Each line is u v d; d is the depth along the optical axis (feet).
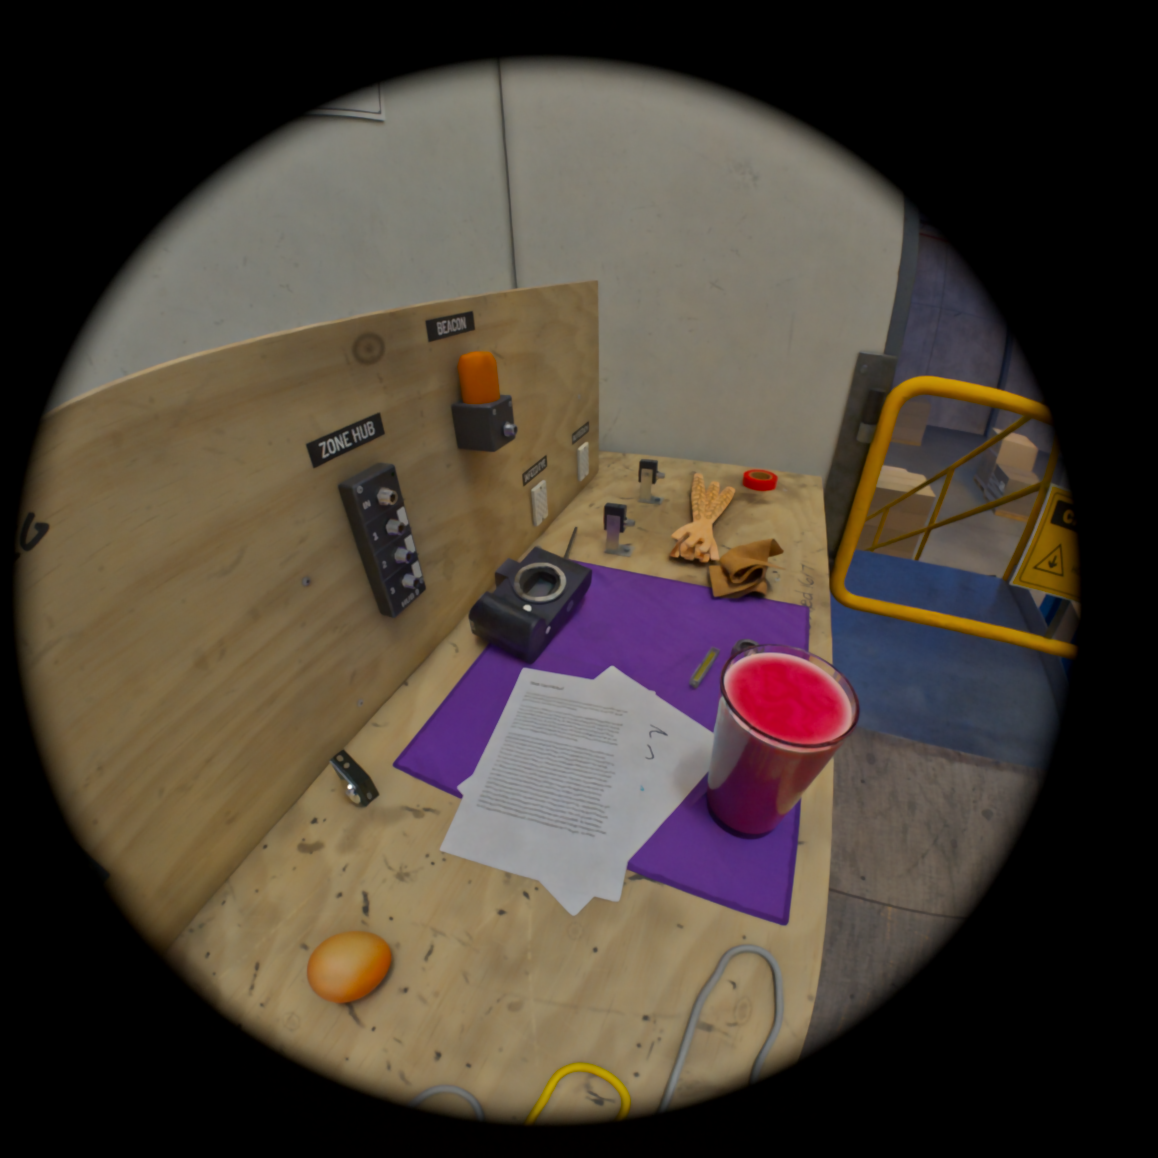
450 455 1.668
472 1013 0.884
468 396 1.565
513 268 3.222
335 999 0.832
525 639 1.615
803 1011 0.823
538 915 1.050
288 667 1.213
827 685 0.990
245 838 1.162
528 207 2.933
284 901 1.081
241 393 0.938
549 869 1.135
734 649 1.665
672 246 2.734
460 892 1.102
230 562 1.004
